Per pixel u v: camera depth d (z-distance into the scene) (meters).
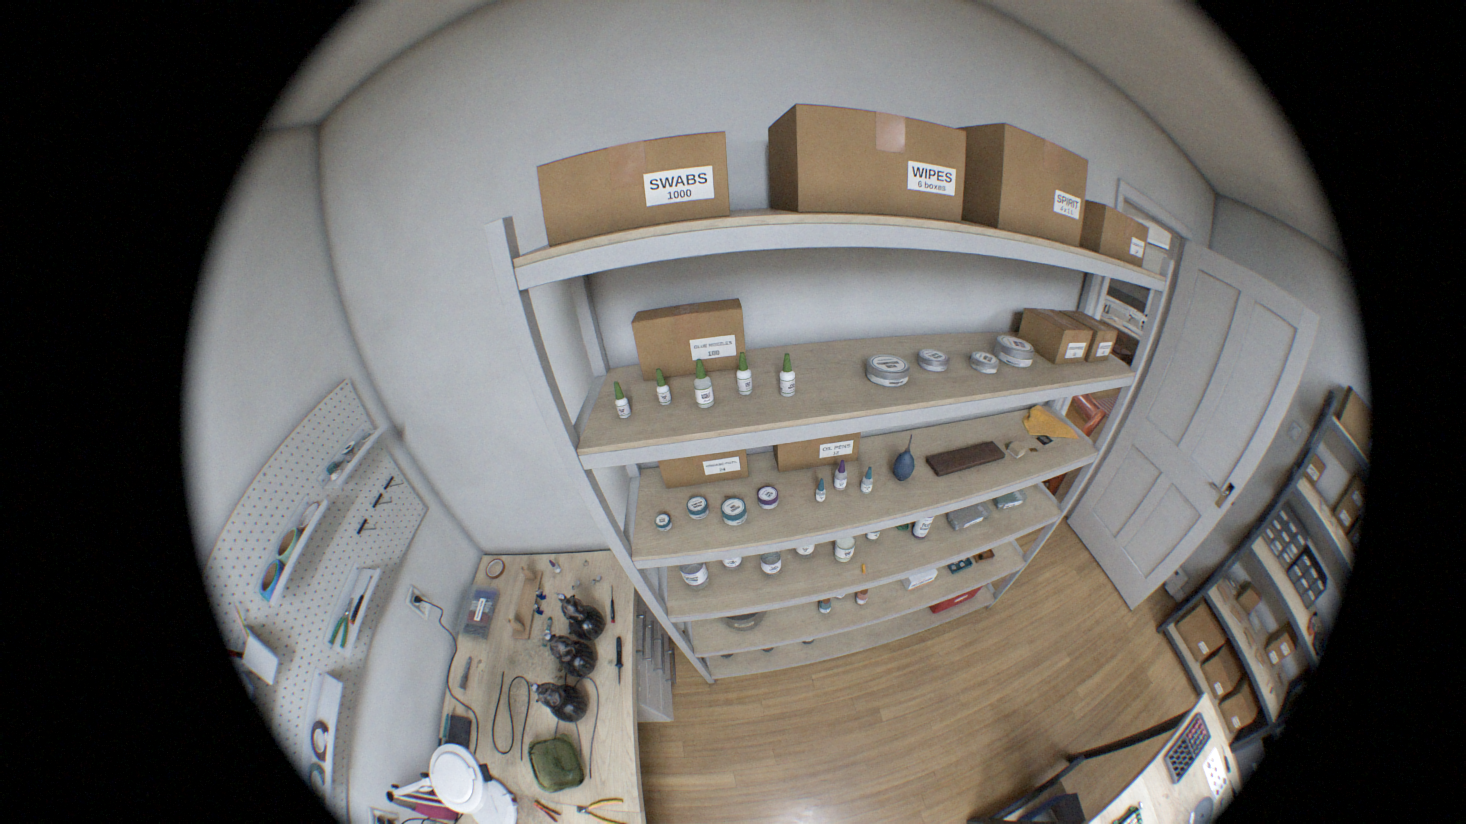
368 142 0.272
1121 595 1.417
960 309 0.881
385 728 0.284
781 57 0.470
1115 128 0.549
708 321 0.681
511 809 0.352
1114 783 0.528
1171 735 0.291
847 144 0.395
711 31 0.412
